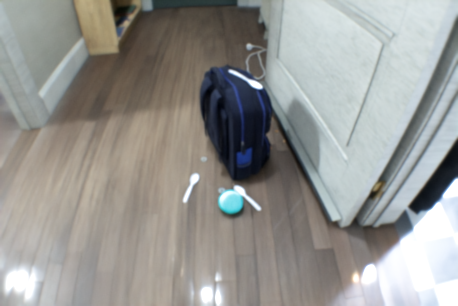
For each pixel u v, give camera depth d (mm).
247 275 954
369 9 670
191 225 1087
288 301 889
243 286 927
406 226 1069
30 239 1006
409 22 548
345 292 901
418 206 1054
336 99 959
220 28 2329
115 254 993
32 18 1279
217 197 1176
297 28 1131
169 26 2380
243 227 1083
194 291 913
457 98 595
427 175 850
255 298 898
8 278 879
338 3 819
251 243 1038
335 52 900
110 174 1252
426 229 1053
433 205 1055
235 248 1024
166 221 1097
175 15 2573
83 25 1854
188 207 1142
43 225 1056
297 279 941
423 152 755
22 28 1204
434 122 671
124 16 2381
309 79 1129
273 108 1483
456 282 881
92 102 1625
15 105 1323
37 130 1462
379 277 930
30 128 1465
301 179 1241
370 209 996
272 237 1054
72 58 1789
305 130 1249
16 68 1186
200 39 2177
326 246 1025
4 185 1188
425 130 693
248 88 1000
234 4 2739
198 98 1634
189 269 966
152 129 1455
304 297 897
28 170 1258
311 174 1186
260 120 1042
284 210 1135
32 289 864
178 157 1325
